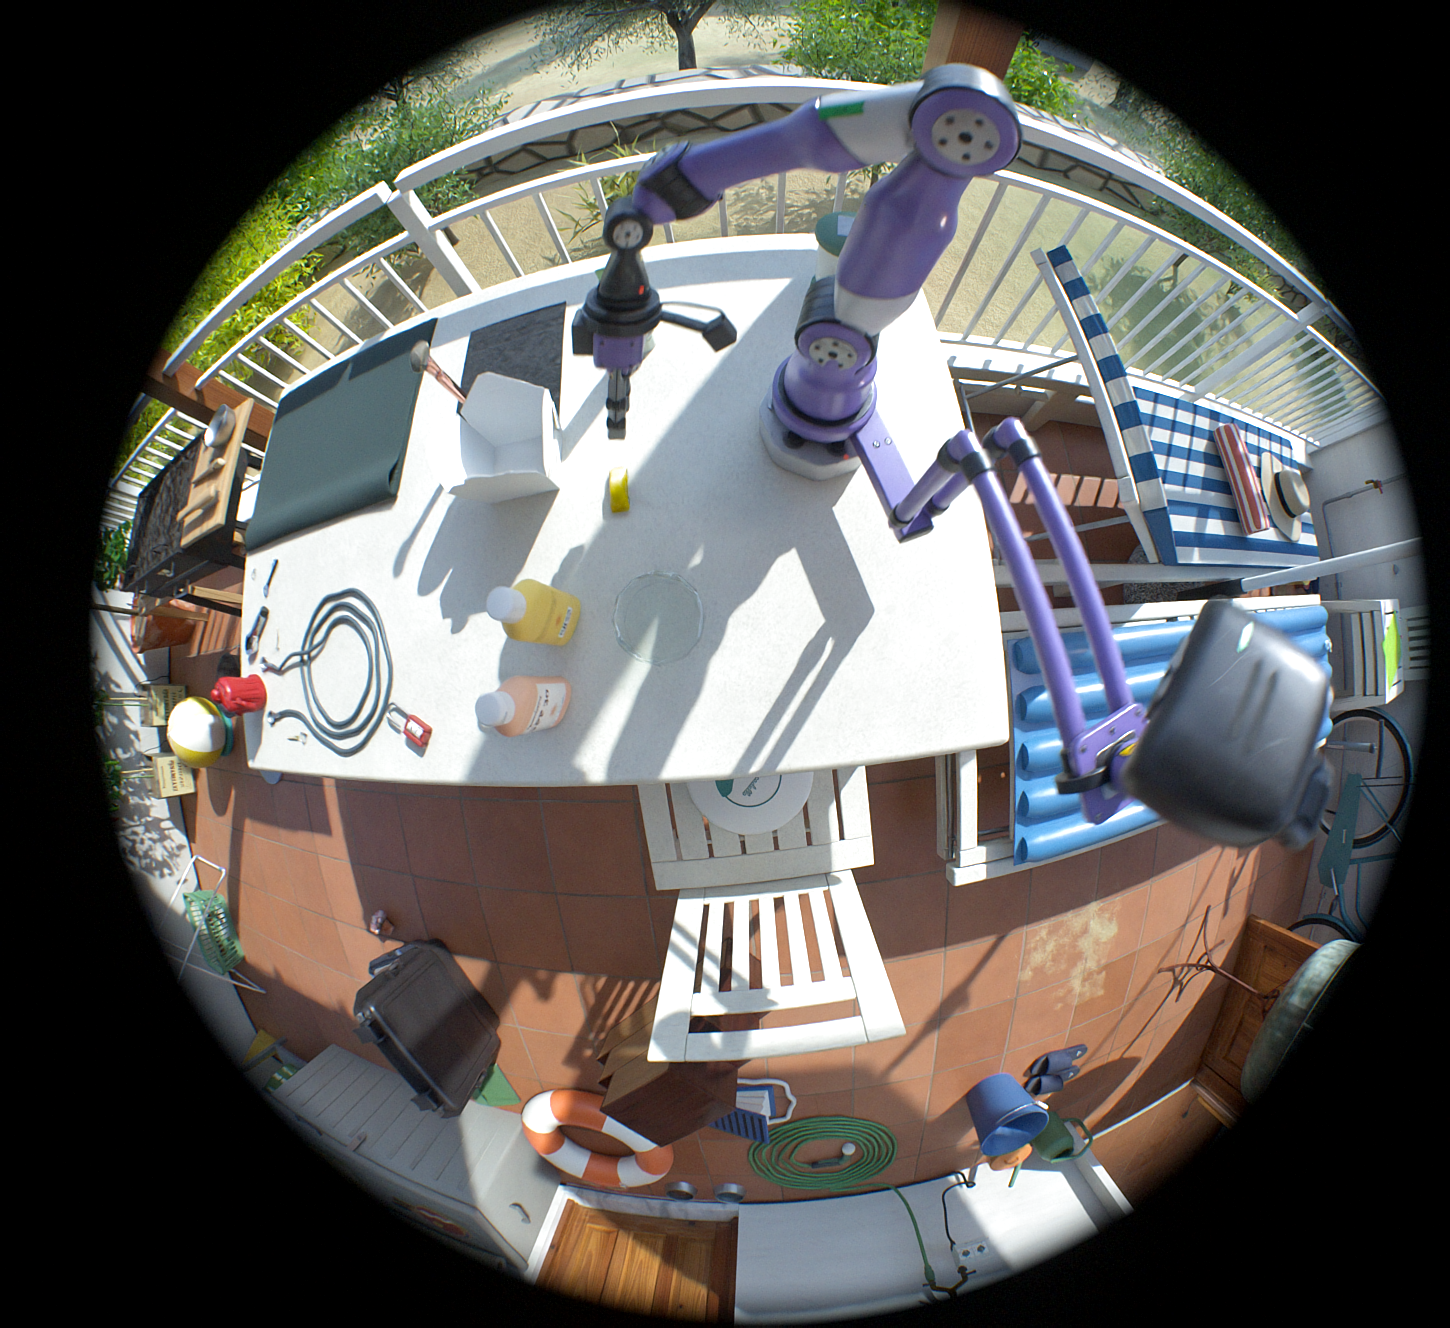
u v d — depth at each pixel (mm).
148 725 987
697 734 549
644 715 551
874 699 551
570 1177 1132
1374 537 857
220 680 459
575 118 383
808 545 562
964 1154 1142
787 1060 1194
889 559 561
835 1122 1157
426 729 535
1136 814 843
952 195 185
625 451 571
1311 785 89
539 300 590
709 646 555
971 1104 1108
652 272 591
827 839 815
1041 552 1293
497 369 577
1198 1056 1139
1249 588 879
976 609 558
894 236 222
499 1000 1204
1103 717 891
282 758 545
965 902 1229
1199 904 1210
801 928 676
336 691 552
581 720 550
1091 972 1202
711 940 669
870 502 566
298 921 1205
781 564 561
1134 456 539
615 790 1253
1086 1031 1183
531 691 441
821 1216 1016
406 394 572
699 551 562
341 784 1248
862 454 486
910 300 289
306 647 556
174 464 522
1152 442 944
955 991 1208
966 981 1211
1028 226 627
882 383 577
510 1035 1193
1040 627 251
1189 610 960
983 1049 1189
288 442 575
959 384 1042
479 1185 720
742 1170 1149
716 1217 1064
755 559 561
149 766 961
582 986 1212
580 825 1247
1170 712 118
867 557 562
